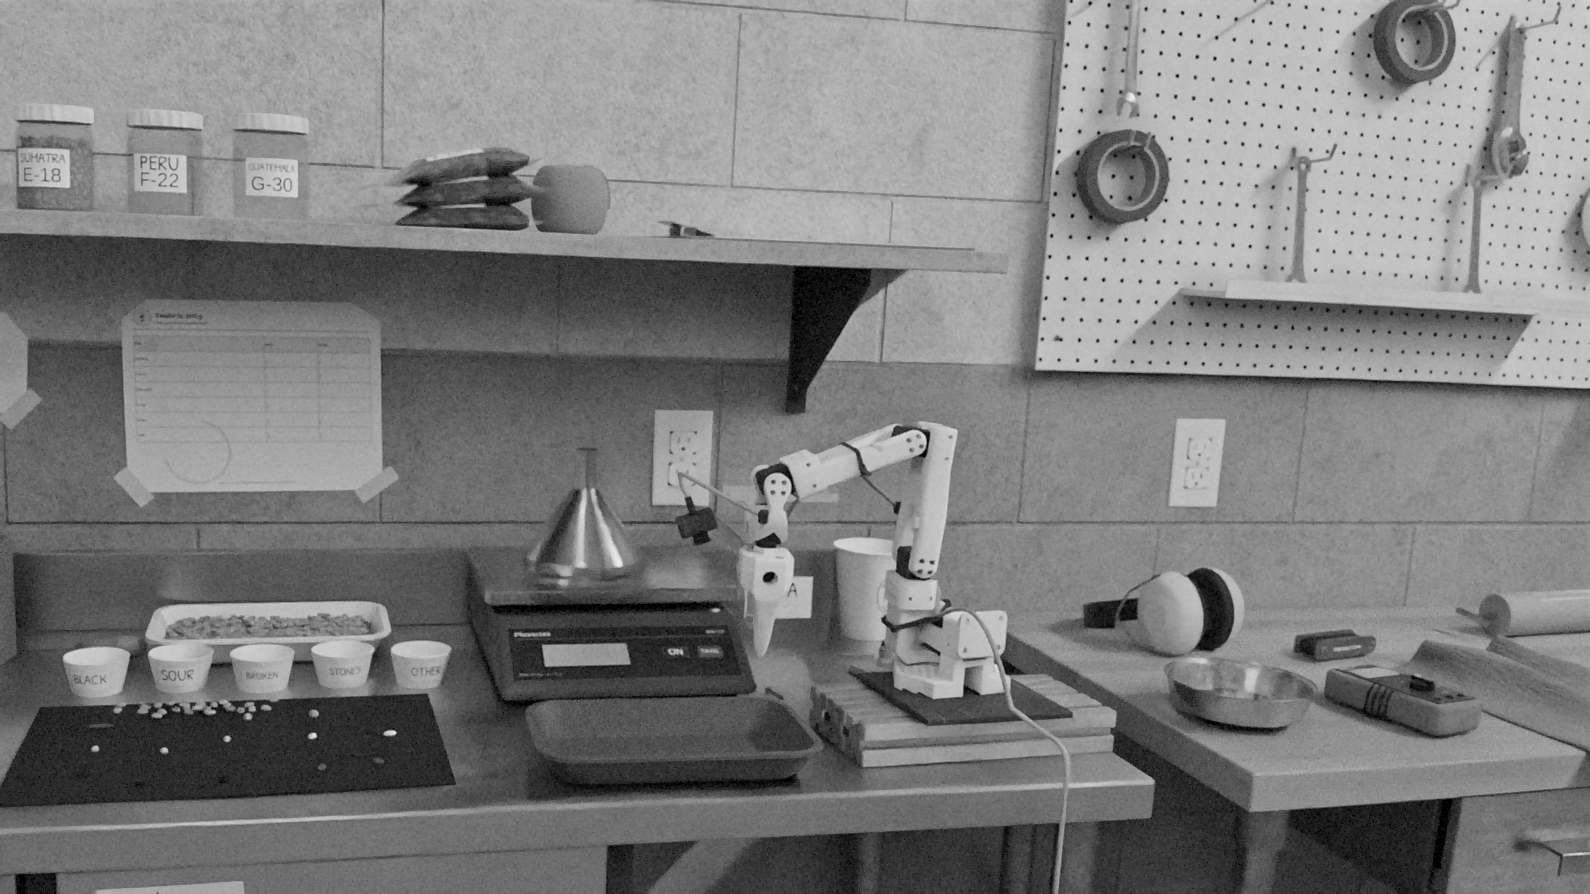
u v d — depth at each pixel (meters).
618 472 1.752
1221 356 1.872
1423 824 1.451
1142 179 1.802
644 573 1.577
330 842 1.138
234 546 1.669
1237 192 1.834
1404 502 2.005
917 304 1.795
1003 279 1.813
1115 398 1.877
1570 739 1.433
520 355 1.700
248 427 1.645
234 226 1.355
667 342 1.735
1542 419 2.033
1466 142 1.895
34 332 1.579
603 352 1.720
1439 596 2.048
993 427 1.848
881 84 1.734
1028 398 1.851
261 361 1.635
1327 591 2.003
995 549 1.880
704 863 1.873
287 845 1.131
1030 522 1.884
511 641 1.445
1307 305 1.886
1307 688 1.475
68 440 1.609
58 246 1.569
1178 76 1.787
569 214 1.558
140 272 1.593
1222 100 1.806
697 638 1.487
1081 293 1.813
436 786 1.205
